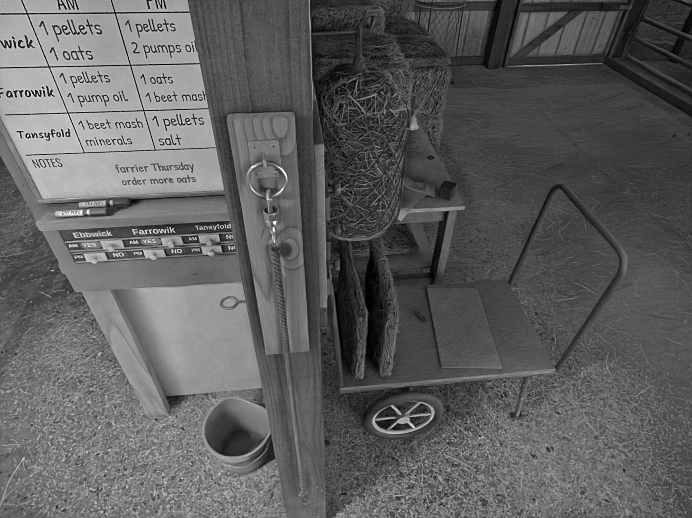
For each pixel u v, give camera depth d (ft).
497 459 6.002
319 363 3.275
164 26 3.071
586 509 5.553
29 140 3.483
